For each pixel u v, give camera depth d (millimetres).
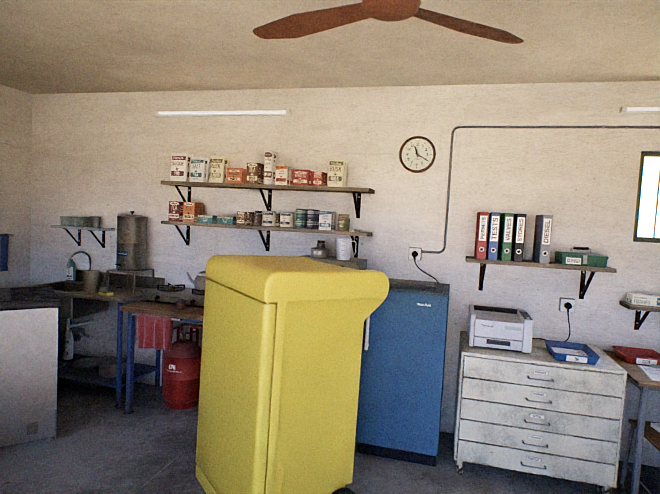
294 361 2140
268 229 3568
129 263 3864
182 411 3635
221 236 3912
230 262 2441
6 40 2926
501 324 2920
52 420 3068
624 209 3132
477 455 2853
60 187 4313
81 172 4245
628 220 3129
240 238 3868
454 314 3452
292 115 3702
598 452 2678
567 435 2718
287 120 3714
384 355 2974
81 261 4291
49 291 3271
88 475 2710
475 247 3295
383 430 2999
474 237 3389
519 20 2266
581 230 3206
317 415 2255
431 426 2918
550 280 3271
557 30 2357
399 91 3478
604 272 3181
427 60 2892
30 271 4449
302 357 2161
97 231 4230
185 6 2303
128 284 4140
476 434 2849
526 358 2795
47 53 3139
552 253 3260
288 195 3742
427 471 2945
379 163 3542
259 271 2134
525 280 3314
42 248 4399
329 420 2296
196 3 2263
